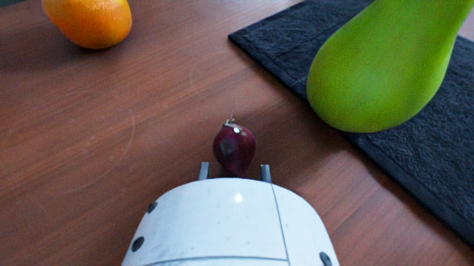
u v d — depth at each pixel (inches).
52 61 8.11
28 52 8.31
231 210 2.93
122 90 7.49
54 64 8.04
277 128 6.84
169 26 9.25
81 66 8.02
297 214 3.15
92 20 7.22
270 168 6.18
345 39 4.78
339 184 5.98
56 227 5.35
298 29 9.03
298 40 8.68
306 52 8.34
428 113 7.01
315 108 5.93
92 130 6.70
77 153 6.31
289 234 2.80
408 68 4.26
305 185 5.95
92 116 6.95
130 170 6.08
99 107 7.12
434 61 4.22
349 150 6.50
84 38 7.58
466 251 5.25
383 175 6.13
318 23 9.25
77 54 8.32
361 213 5.61
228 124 5.74
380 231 5.41
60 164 6.14
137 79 7.75
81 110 7.05
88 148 6.40
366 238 5.33
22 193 5.74
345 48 4.75
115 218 5.46
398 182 5.91
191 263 2.39
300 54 8.28
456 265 5.11
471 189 5.81
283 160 6.31
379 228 5.44
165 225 2.93
